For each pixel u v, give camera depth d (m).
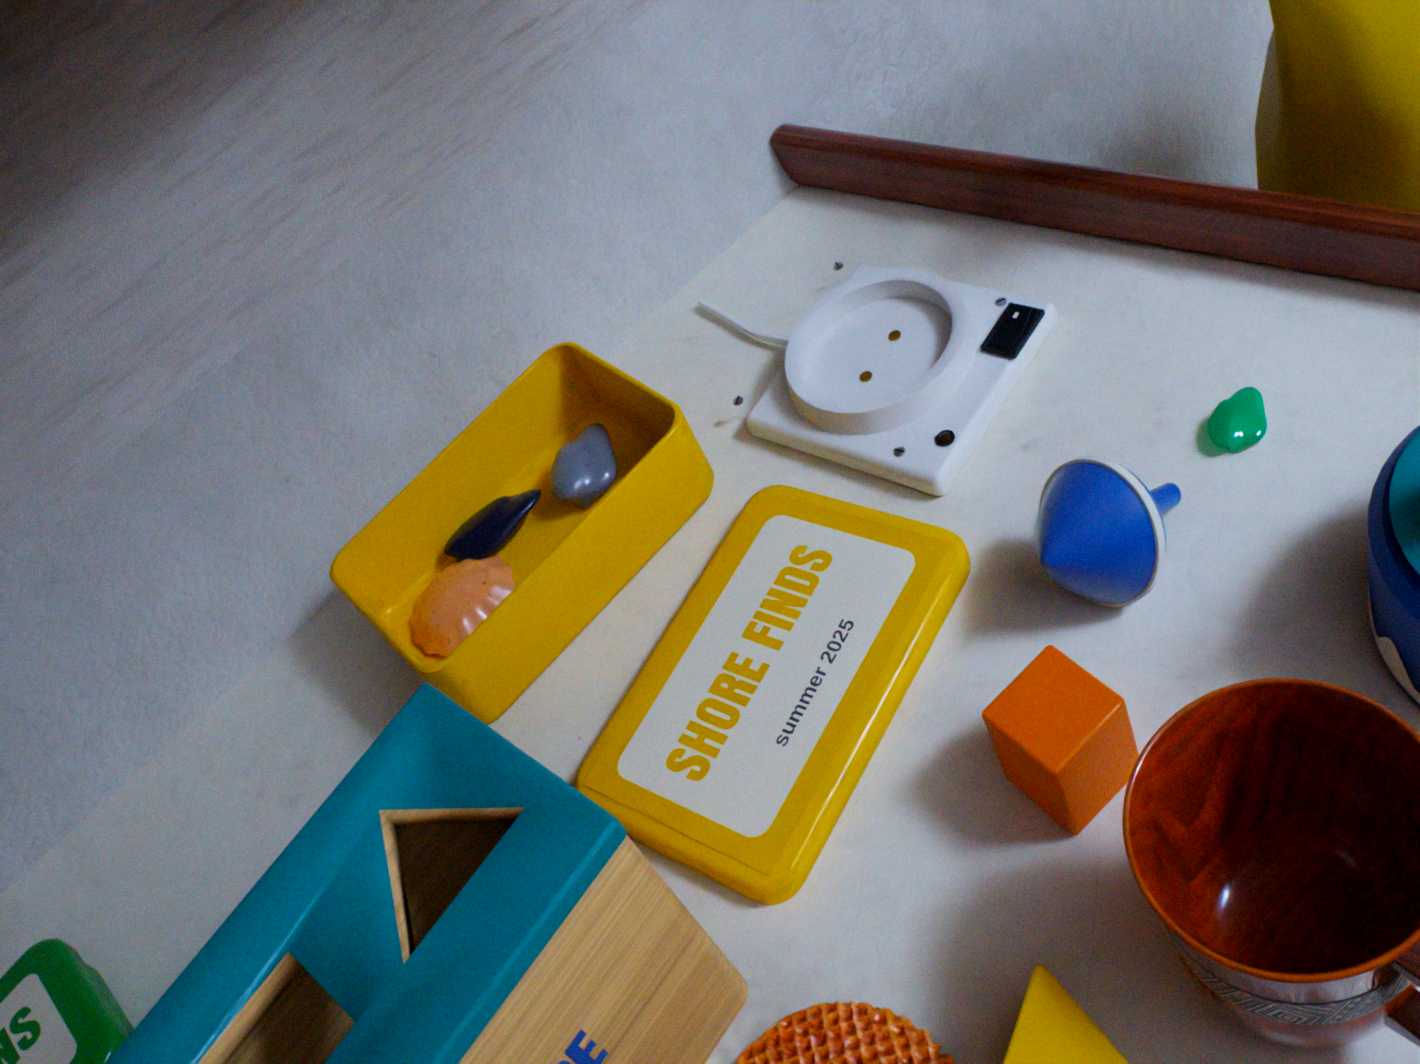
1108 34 0.756
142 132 0.560
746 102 0.689
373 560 0.612
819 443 0.578
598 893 0.375
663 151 0.675
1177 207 0.561
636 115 0.664
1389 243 0.509
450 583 0.605
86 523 0.596
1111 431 0.537
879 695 0.490
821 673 0.505
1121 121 0.772
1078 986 0.414
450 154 0.627
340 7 0.583
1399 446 0.428
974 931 0.436
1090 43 0.754
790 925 0.462
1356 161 0.544
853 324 0.613
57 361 0.571
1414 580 0.397
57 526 0.591
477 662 0.544
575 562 0.558
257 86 0.576
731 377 0.641
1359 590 0.456
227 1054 0.383
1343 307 0.530
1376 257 0.518
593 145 0.658
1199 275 0.568
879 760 0.487
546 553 0.613
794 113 0.702
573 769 0.537
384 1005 0.364
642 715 0.525
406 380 0.645
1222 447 0.512
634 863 0.383
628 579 0.582
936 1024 0.423
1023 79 0.745
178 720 0.636
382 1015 0.363
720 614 0.541
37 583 0.593
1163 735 0.371
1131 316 0.569
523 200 0.649
